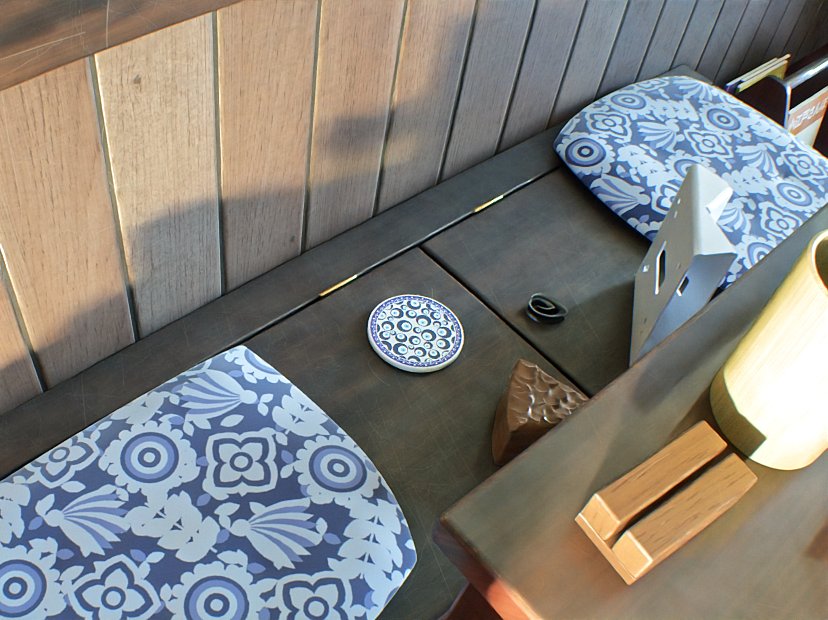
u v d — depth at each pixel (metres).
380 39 0.722
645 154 0.962
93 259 0.703
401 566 0.657
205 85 0.638
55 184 0.617
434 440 0.756
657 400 0.453
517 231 0.920
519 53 0.874
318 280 0.871
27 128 0.564
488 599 0.409
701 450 0.398
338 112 0.762
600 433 0.440
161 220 0.722
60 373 0.785
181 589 0.635
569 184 0.972
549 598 0.385
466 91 0.866
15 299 0.680
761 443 0.416
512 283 0.872
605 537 0.390
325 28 0.671
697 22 1.094
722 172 0.947
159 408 0.735
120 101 0.598
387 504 0.690
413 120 0.845
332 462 0.706
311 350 0.816
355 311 0.846
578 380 0.797
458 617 0.507
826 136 1.429
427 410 0.775
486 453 0.747
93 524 0.667
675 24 1.056
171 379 0.768
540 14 0.843
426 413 0.773
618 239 0.917
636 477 0.389
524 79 0.920
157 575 0.642
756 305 0.498
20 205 0.610
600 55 0.989
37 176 0.601
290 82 0.694
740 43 1.254
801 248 0.533
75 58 0.522
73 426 0.763
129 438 0.715
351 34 0.695
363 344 0.821
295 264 0.884
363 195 0.889
